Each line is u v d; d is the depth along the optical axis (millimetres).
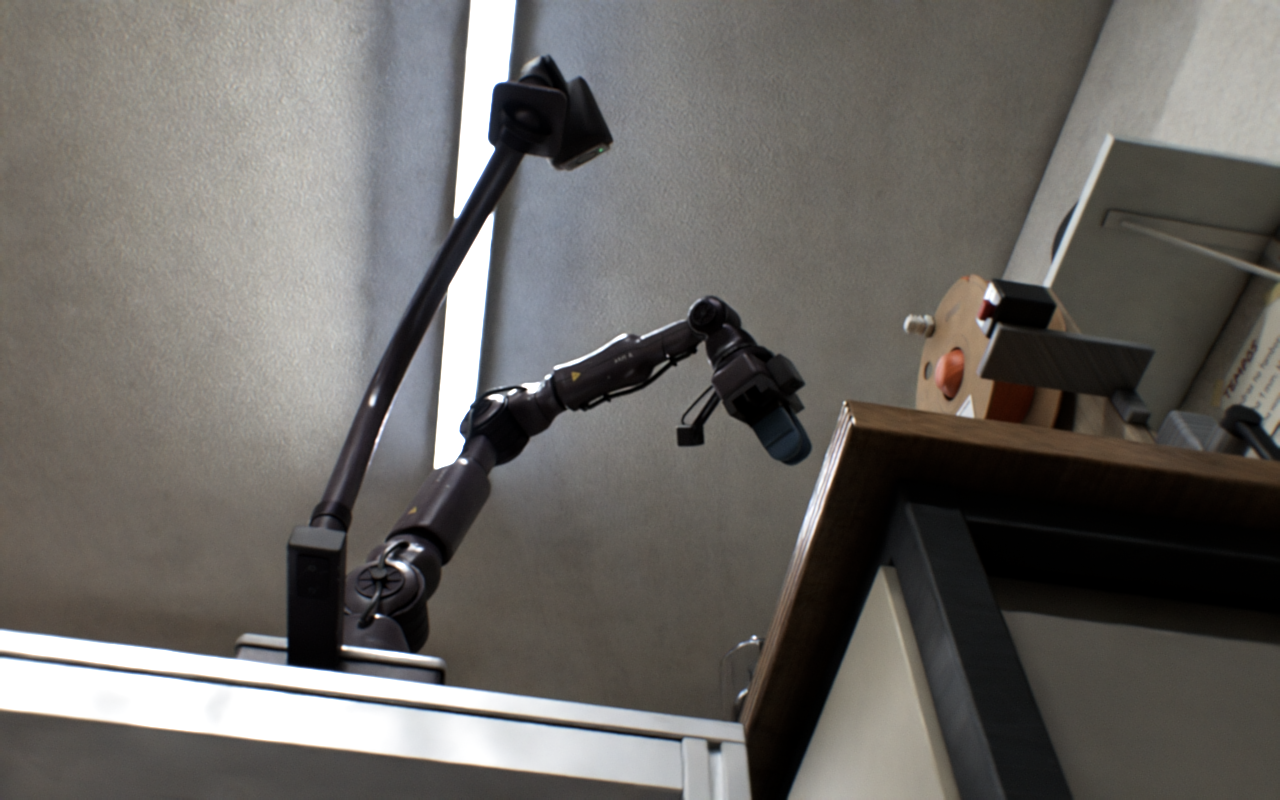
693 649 2752
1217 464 640
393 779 618
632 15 1872
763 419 1124
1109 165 1285
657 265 2142
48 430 2380
